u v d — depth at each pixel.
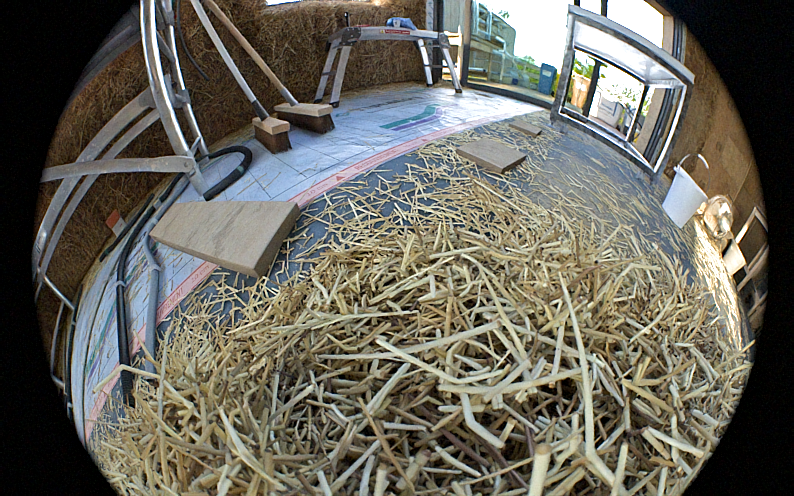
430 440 0.091
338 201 0.380
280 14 0.528
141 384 0.125
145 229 0.413
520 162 0.487
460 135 0.608
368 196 0.386
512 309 0.150
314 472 0.064
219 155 0.711
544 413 0.091
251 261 0.260
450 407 0.097
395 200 0.379
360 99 1.110
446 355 0.133
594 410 0.076
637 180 0.595
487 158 0.452
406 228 0.306
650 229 0.347
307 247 0.313
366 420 0.104
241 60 0.634
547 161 0.528
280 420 0.103
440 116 0.762
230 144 0.829
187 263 0.299
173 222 0.354
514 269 0.206
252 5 0.365
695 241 0.324
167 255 0.317
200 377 0.100
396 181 0.413
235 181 0.495
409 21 0.747
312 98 1.209
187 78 0.447
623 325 0.111
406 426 0.094
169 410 0.051
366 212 0.355
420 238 0.271
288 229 0.330
